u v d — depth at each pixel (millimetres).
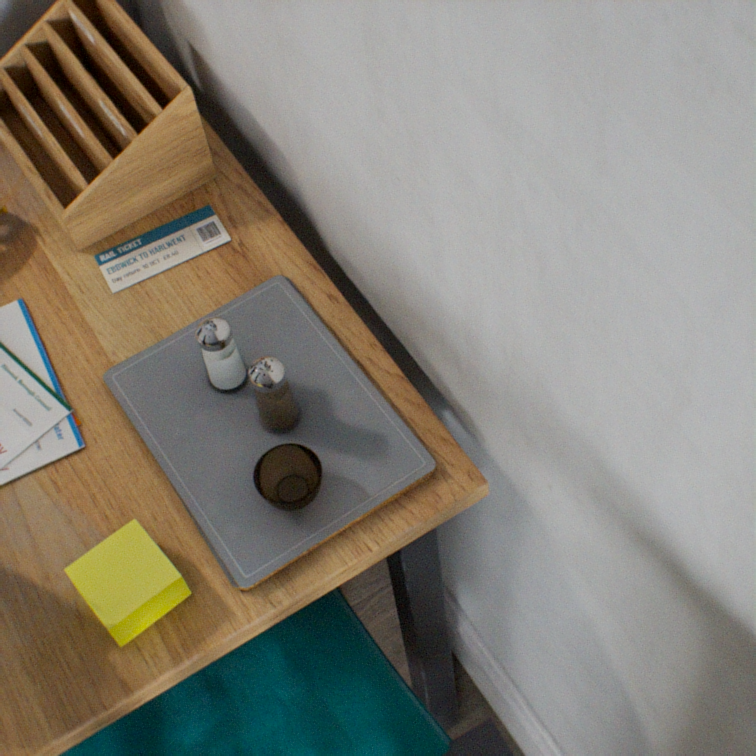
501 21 738
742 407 713
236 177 1398
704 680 1000
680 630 991
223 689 1225
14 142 1383
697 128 611
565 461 1032
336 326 1270
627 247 740
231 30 1278
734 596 861
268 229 1351
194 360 1247
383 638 1864
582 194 757
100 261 1345
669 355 763
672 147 640
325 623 1283
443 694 1654
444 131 903
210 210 1371
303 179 1322
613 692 1256
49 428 1225
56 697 1076
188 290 1314
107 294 1321
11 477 1200
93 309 1311
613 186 717
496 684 1680
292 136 1275
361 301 1364
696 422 776
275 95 1254
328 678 1237
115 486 1188
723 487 789
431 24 829
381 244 1187
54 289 1331
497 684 1678
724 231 636
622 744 1327
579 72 686
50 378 1261
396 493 1144
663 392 797
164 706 1224
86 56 1470
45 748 1053
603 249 770
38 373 1266
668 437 825
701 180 631
